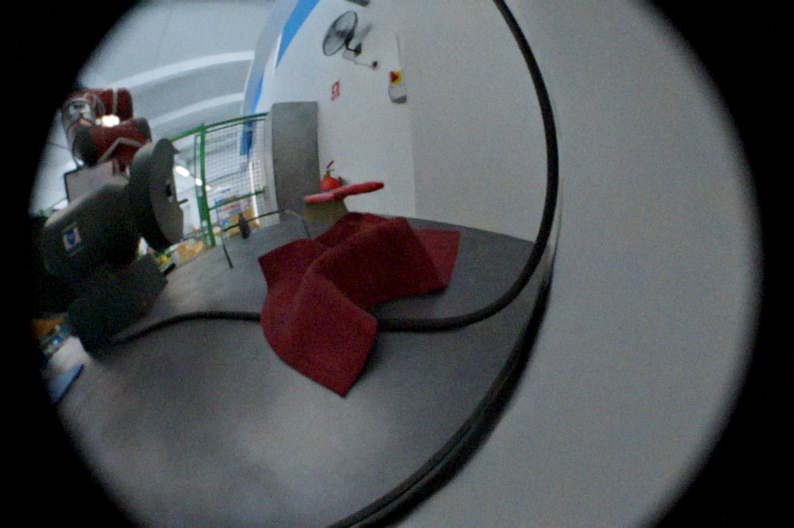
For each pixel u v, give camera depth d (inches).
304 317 3.46
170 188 4.76
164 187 4.13
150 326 2.76
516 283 3.38
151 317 3.48
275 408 2.28
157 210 3.59
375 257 4.87
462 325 3.91
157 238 4.08
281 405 2.37
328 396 2.70
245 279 6.97
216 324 4.13
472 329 4.01
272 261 6.28
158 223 3.78
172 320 3.59
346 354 3.25
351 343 3.31
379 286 5.09
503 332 3.76
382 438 2.02
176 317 3.72
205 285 6.57
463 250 8.21
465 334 3.91
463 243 9.00
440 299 5.18
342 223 9.81
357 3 15.47
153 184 2.91
